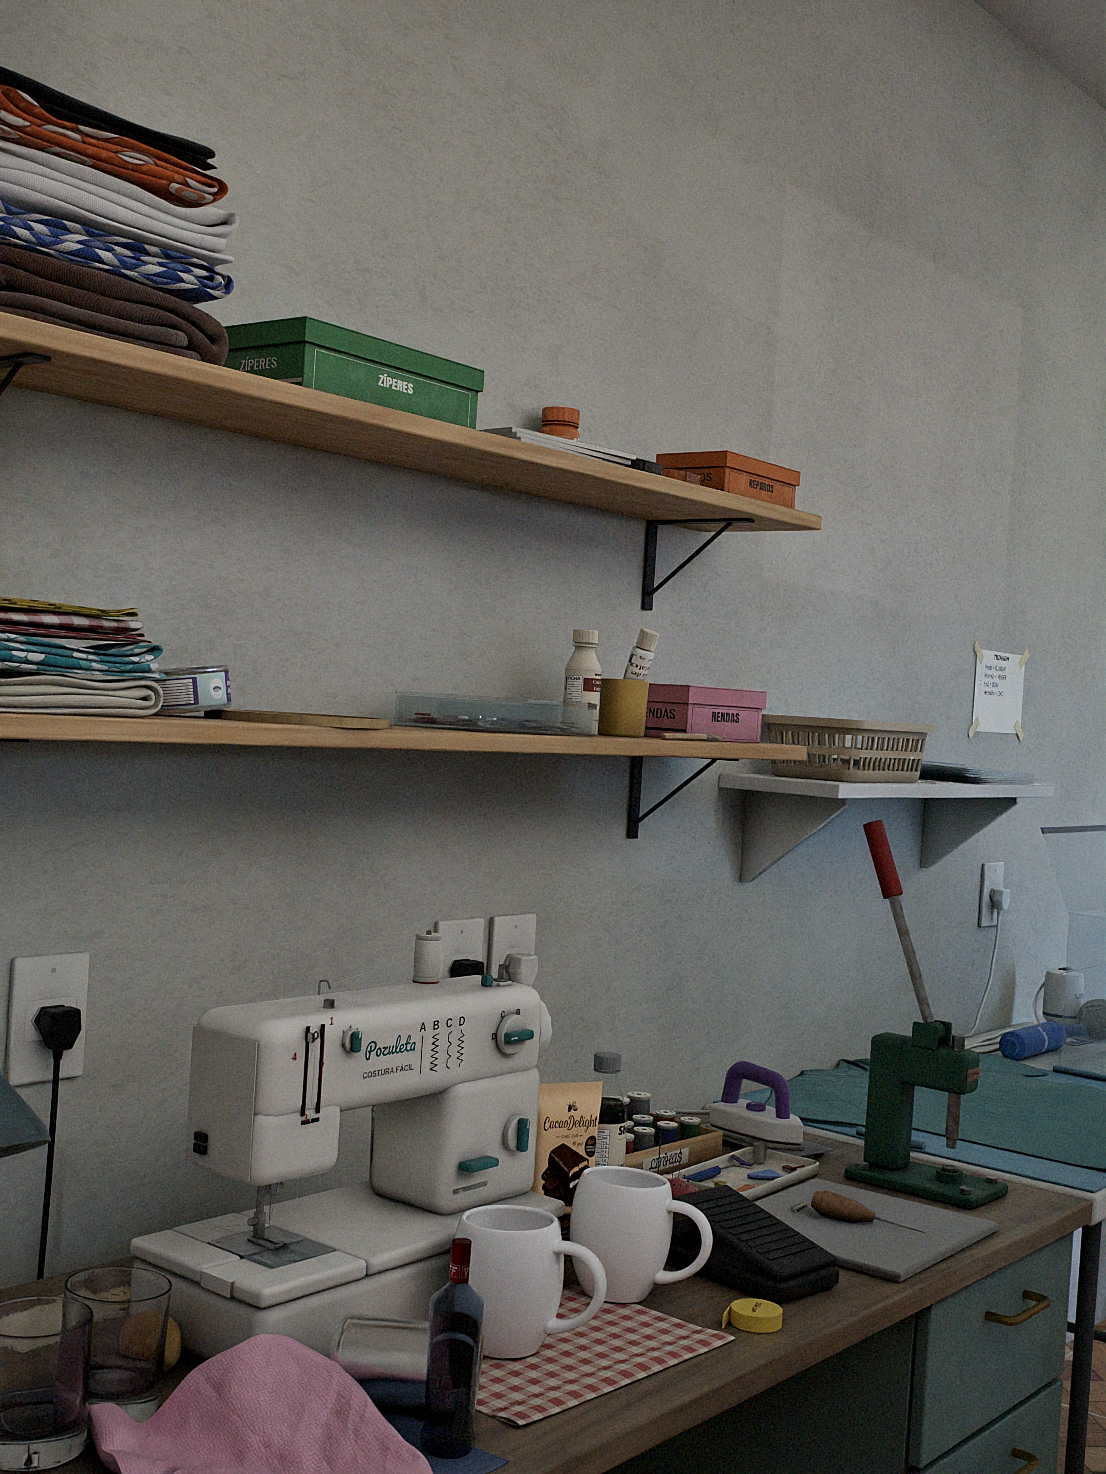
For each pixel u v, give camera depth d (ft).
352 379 5.339
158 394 4.991
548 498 6.917
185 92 5.428
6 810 5.082
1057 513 10.932
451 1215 5.042
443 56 6.327
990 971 10.395
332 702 6.090
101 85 5.183
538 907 7.067
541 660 6.985
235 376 4.868
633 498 6.742
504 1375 4.560
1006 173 10.064
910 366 9.284
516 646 6.857
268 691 5.853
